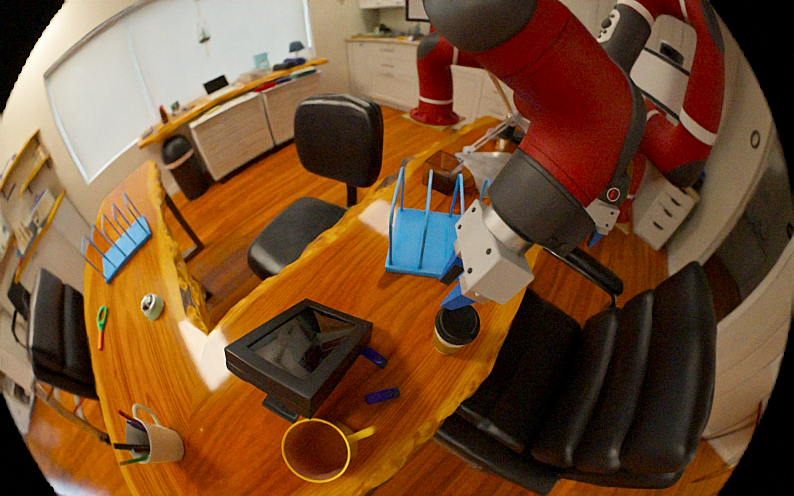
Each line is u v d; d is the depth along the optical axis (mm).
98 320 390
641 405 238
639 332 378
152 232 607
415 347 418
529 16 79
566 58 93
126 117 1196
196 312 457
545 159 160
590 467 253
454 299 253
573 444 338
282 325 349
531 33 89
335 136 850
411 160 757
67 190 882
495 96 1876
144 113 1339
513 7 78
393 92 2616
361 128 779
